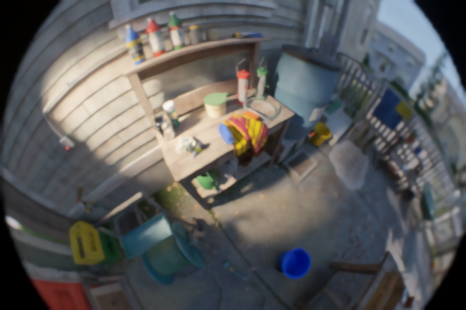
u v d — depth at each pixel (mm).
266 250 1171
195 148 775
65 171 507
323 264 1033
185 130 854
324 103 938
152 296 815
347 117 2072
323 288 756
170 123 745
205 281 991
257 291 940
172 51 513
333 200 1425
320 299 804
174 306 793
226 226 1305
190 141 746
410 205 1187
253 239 1235
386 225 1125
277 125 989
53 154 372
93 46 268
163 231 672
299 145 1776
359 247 1059
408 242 829
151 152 1056
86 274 516
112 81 498
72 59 212
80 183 675
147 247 608
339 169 1659
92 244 748
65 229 549
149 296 807
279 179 1590
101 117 578
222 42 572
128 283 836
